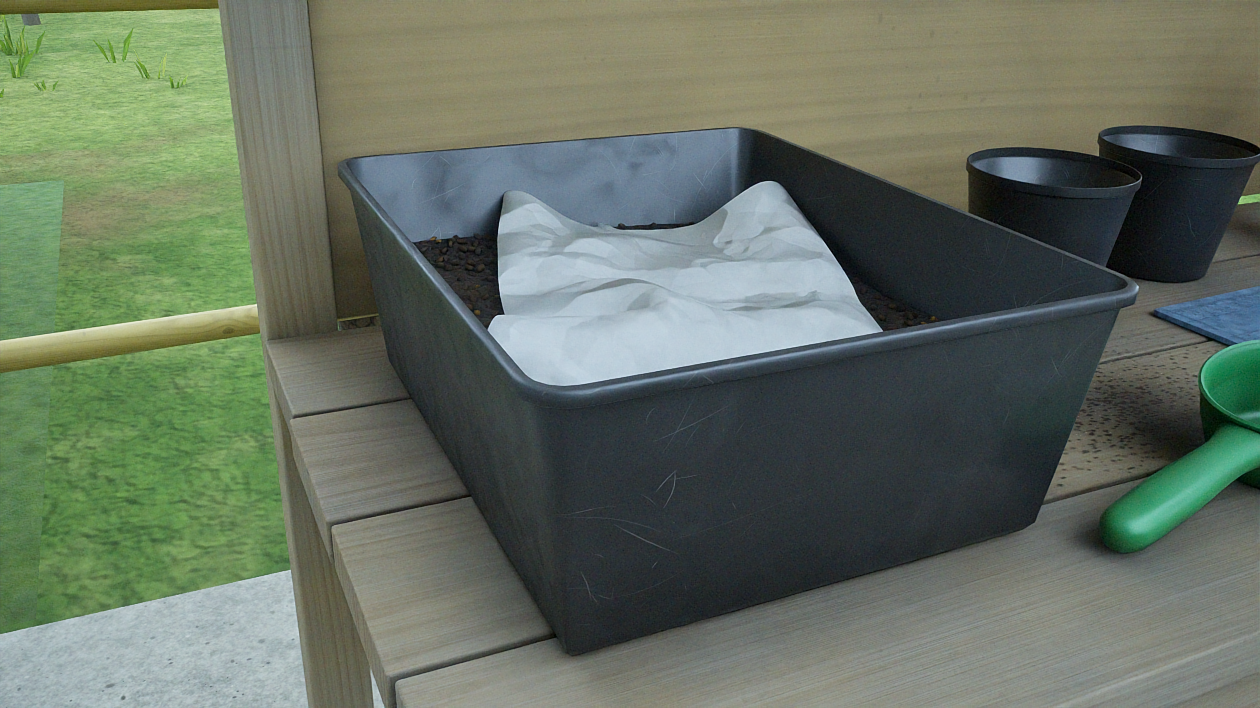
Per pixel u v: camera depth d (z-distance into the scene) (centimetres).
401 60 73.5
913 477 48.4
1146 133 96.0
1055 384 49.3
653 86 82.2
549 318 50.9
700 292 62.3
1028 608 49.5
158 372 268.2
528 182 71.4
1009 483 51.9
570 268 62.6
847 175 67.1
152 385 261.5
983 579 51.5
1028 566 52.5
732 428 41.9
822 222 69.6
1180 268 89.8
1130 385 71.7
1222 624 48.8
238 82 68.4
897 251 63.2
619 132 82.5
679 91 83.3
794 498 45.7
